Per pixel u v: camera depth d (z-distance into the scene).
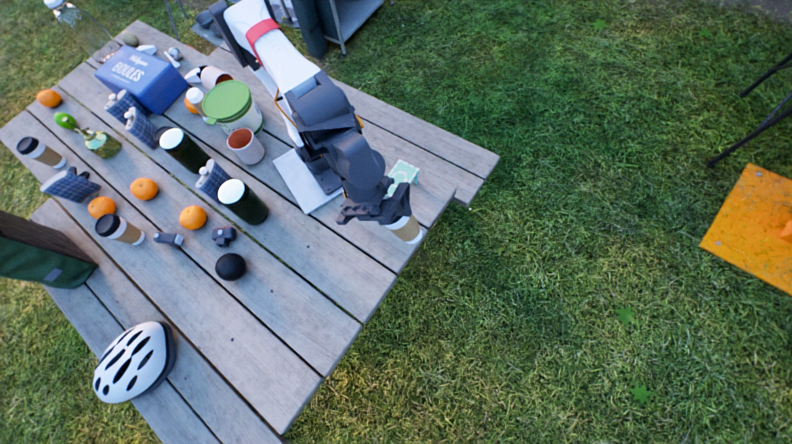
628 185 1.503
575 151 1.614
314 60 2.163
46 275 1.079
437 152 1.217
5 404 1.513
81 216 0.953
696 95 1.648
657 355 1.223
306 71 0.430
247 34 0.451
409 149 1.240
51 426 1.448
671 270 1.342
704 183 1.465
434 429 1.240
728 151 1.388
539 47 1.926
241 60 0.541
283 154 0.935
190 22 2.547
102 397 0.929
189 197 0.923
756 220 1.358
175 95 1.085
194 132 1.023
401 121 1.300
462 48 2.013
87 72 1.232
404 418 1.267
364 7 2.138
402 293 1.459
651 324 1.272
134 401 1.012
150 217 0.914
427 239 1.536
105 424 1.423
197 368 1.025
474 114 1.792
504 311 1.372
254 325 0.747
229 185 0.744
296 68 0.432
